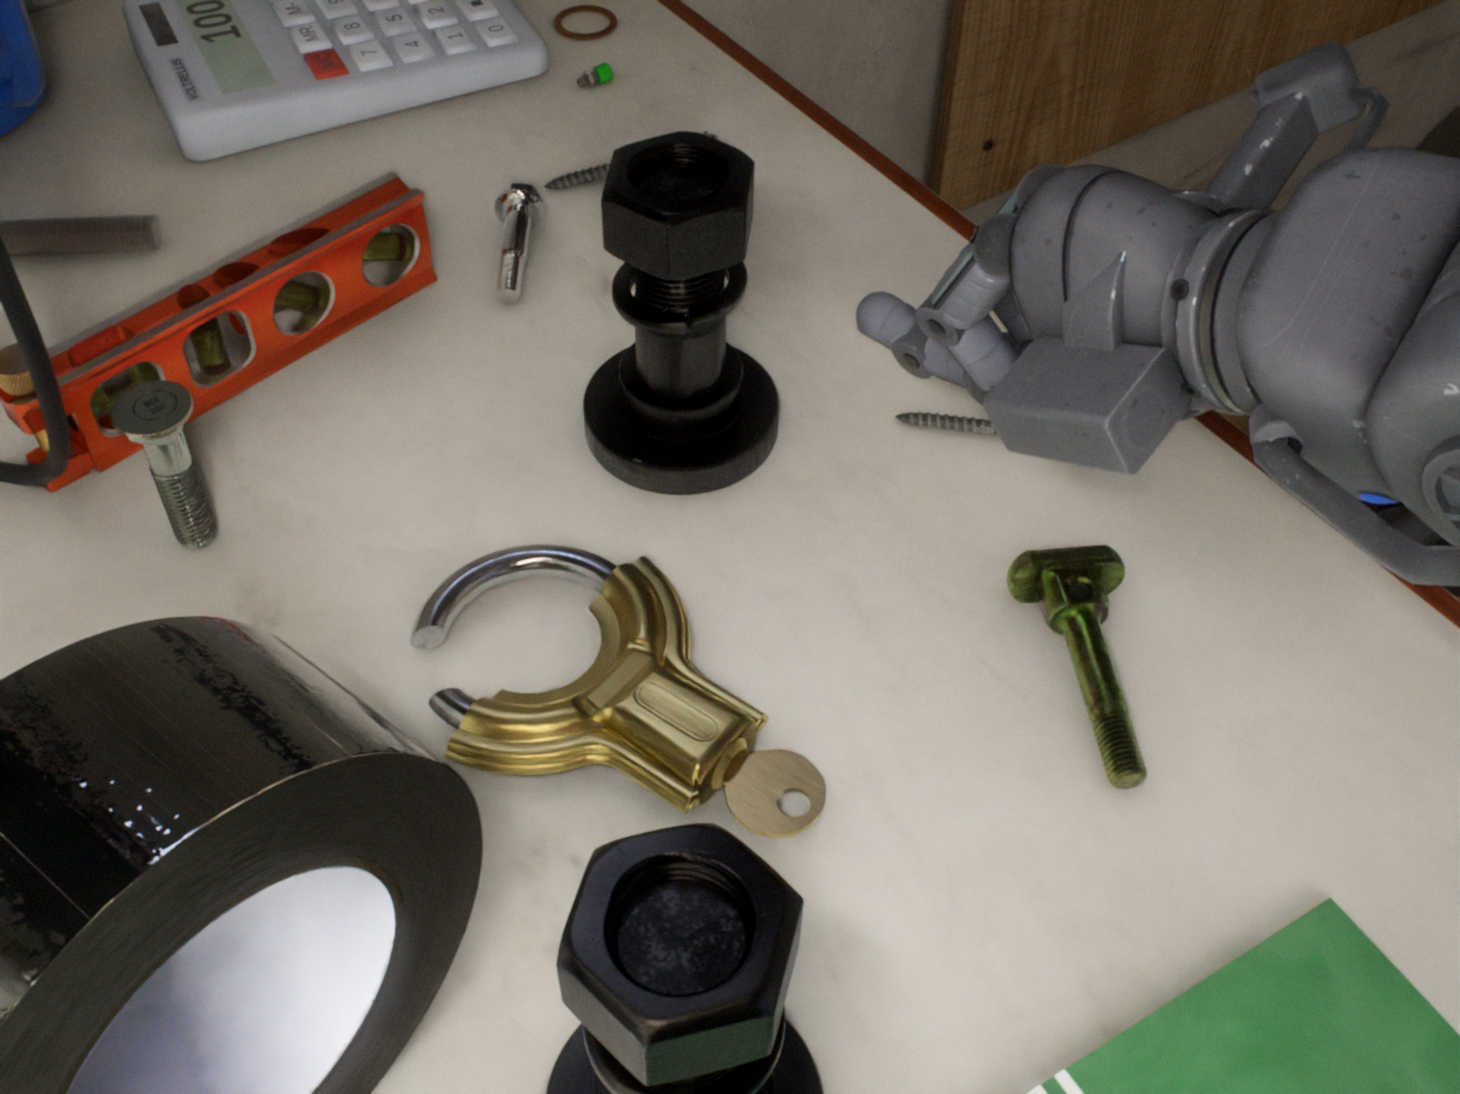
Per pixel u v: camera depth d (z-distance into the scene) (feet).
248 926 1.054
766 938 0.841
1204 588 1.416
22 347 1.253
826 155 1.862
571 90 1.946
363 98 1.863
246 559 1.416
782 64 3.020
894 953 1.168
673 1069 0.840
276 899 1.045
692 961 0.853
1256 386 0.828
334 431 1.529
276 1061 1.015
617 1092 0.908
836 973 1.156
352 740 0.862
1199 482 1.507
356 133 1.875
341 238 1.551
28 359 1.264
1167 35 3.632
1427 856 1.232
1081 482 1.503
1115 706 1.280
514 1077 1.097
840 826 1.241
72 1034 0.760
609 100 1.932
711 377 1.452
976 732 1.304
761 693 1.327
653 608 1.324
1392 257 0.797
